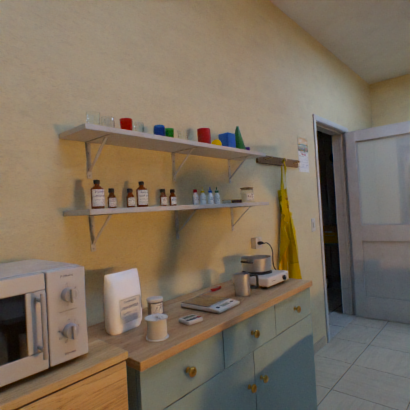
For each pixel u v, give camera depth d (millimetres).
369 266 3648
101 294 1391
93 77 1419
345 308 3853
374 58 3818
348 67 4011
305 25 3023
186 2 1889
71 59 1348
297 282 1861
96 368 893
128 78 1556
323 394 2263
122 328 1227
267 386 1513
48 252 1238
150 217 1609
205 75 1980
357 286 3718
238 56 2253
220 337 1285
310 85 3131
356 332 3293
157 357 1031
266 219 2409
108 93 1470
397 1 2736
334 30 3141
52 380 819
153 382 1033
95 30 1439
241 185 2197
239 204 1824
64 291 881
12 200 1156
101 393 902
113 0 1517
